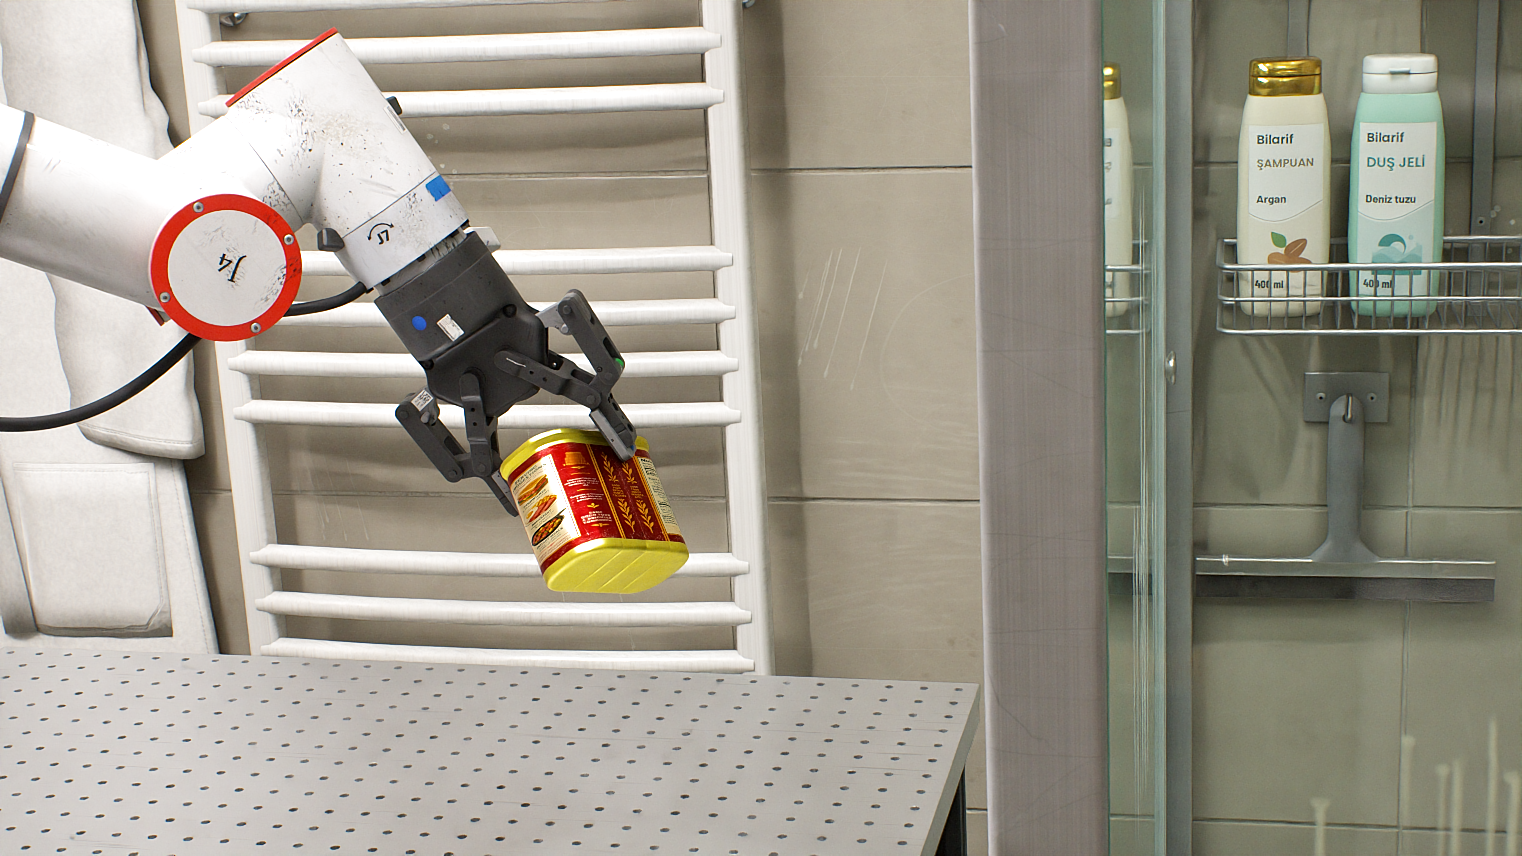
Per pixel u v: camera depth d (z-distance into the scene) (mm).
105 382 2101
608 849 1435
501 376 1380
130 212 1184
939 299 1985
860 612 2079
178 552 2148
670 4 1961
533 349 1372
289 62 1305
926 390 2009
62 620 2176
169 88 2076
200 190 1210
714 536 2088
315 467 2151
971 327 1986
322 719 1667
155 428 2102
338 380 2121
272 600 2103
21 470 2145
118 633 2168
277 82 1305
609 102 1899
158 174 1201
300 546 2088
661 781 1531
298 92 1308
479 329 1369
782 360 2029
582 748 1592
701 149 1991
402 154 1335
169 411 2097
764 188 1989
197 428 2117
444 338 1347
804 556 2075
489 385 1382
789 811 1476
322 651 2101
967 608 2057
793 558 2078
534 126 2016
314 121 1312
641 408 1973
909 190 1964
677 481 2080
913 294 1988
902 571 2060
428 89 2026
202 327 1204
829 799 1491
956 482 2027
